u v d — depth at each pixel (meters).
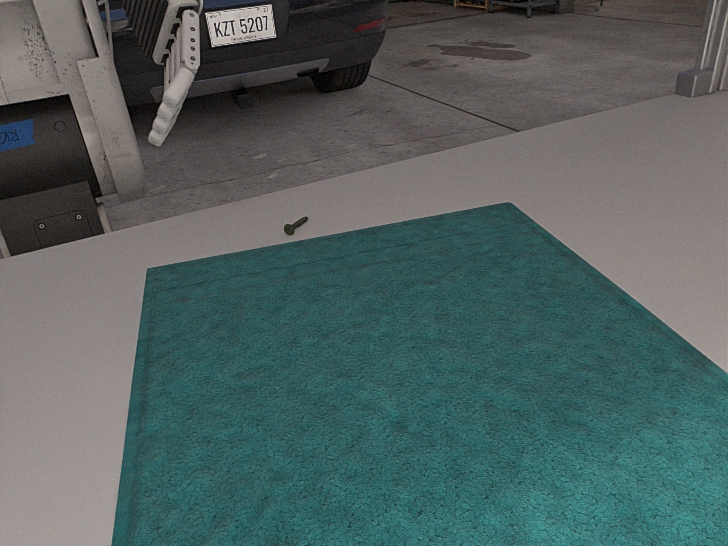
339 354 0.326
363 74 3.704
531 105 3.234
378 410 0.286
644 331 0.322
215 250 0.457
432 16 6.709
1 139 0.581
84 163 0.619
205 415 0.292
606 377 0.293
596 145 0.594
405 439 0.268
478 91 3.591
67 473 0.271
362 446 0.266
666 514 0.225
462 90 3.643
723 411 0.268
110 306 0.397
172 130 3.369
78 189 0.631
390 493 0.243
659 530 0.219
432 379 0.302
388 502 0.239
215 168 2.737
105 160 0.628
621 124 0.646
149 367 0.329
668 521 0.222
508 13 6.434
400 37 5.598
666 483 0.237
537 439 0.262
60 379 0.332
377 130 3.056
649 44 4.404
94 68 0.579
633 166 0.539
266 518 0.237
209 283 0.406
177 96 0.421
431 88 3.751
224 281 0.407
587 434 0.262
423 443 0.265
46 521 0.249
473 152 0.605
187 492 0.252
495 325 0.338
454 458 0.256
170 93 0.418
